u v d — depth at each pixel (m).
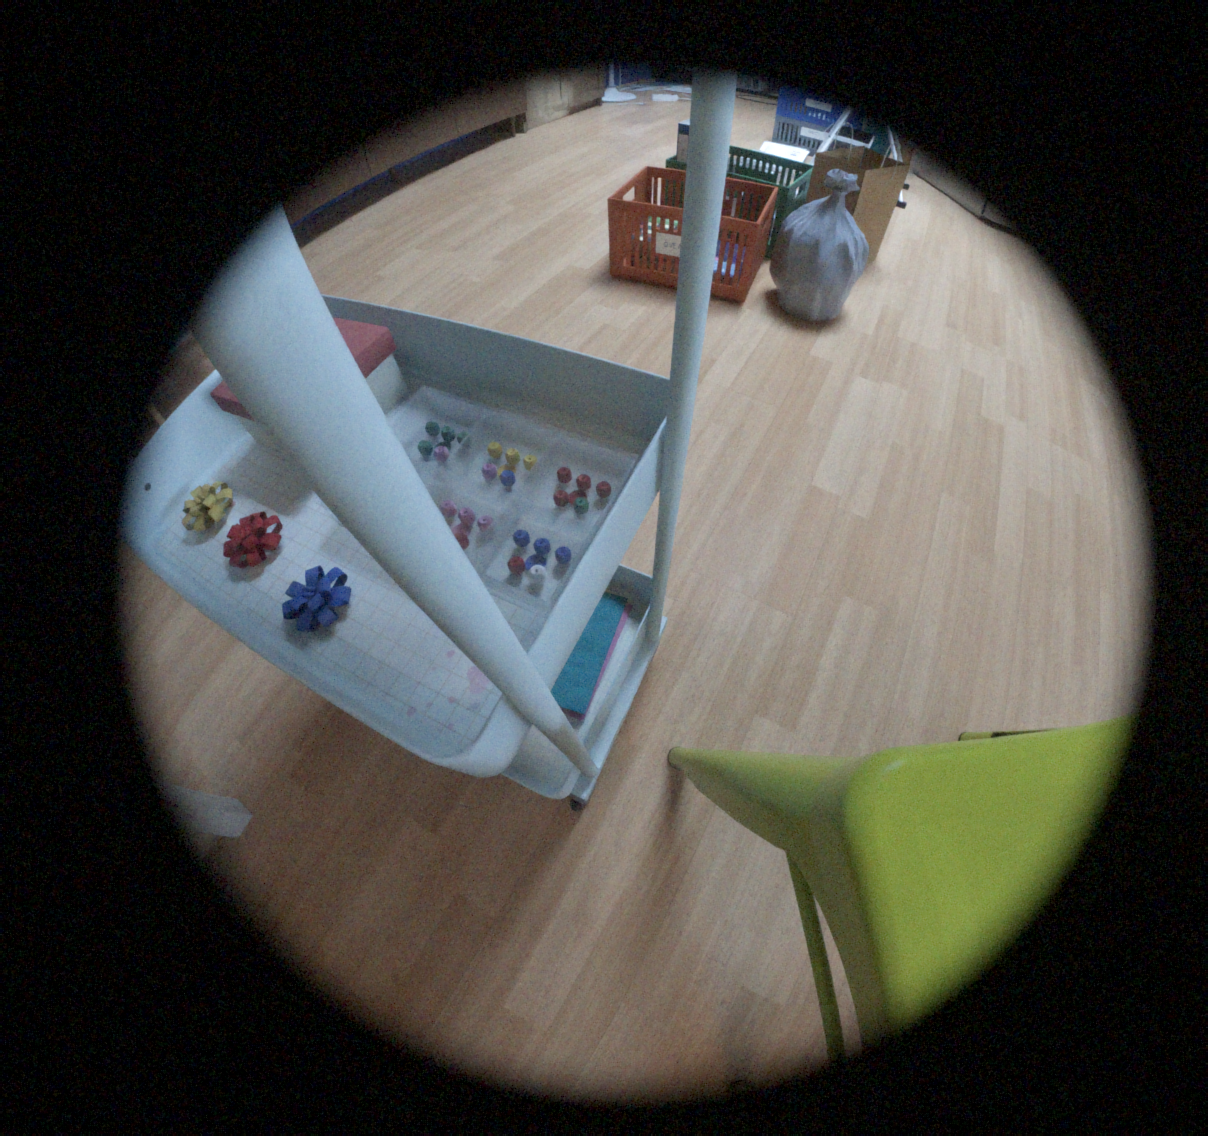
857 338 1.143
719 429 0.969
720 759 0.448
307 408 0.059
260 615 0.320
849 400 1.022
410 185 1.708
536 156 1.829
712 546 0.829
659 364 1.071
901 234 1.496
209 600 0.324
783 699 0.698
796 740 0.669
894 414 1.005
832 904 0.235
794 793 0.291
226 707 0.675
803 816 0.271
